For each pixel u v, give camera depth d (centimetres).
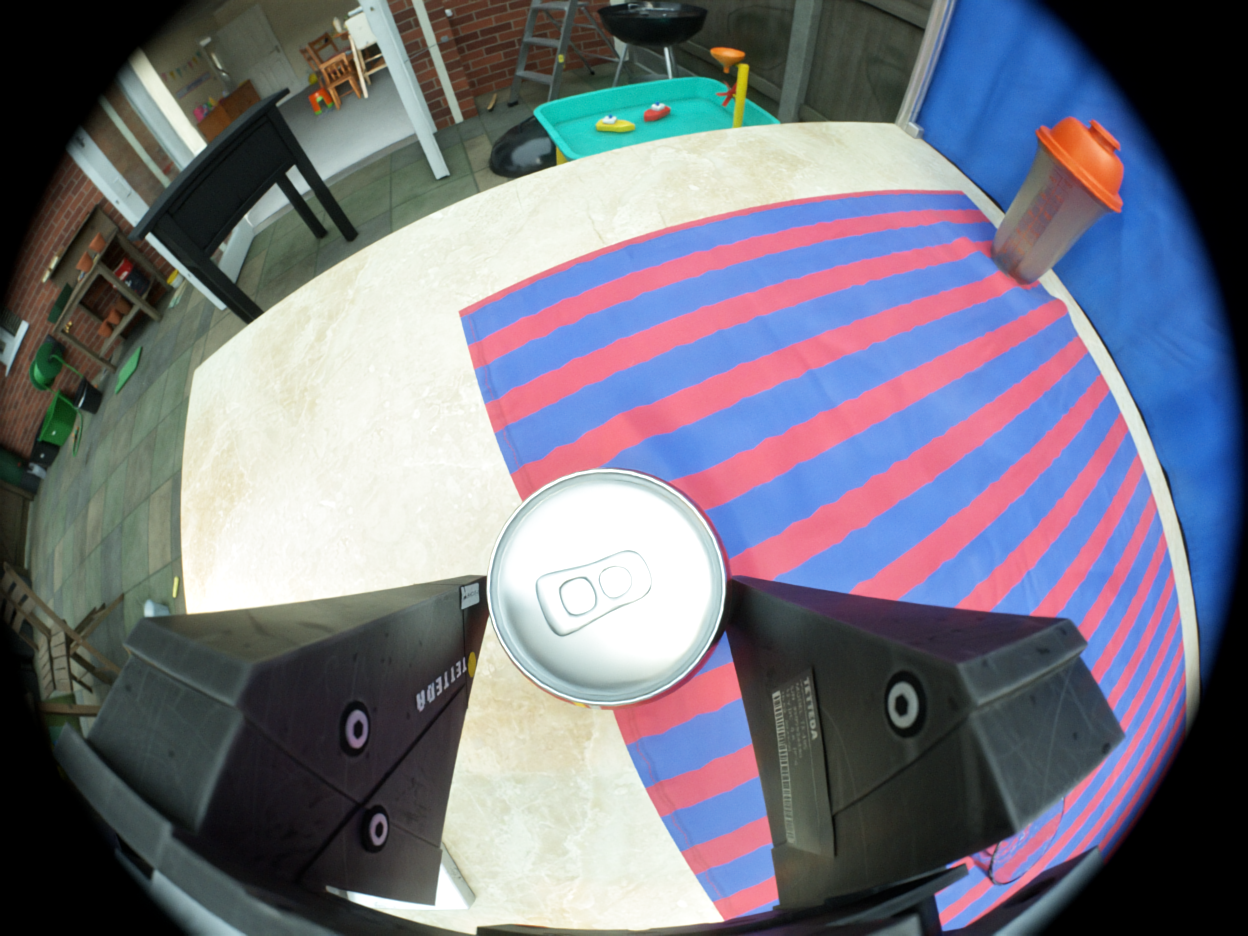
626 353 26.1
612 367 25.8
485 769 18.8
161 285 189.3
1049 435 21.8
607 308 27.4
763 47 118.2
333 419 26.7
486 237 31.1
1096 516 19.1
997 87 20.3
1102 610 16.6
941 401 23.5
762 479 22.9
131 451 143.8
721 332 26.1
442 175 171.3
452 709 8.0
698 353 25.7
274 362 29.5
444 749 7.1
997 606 18.7
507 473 24.2
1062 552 18.9
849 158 33.1
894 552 20.8
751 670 8.9
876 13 62.1
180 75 142.9
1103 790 10.3
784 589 8.7
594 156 34.2
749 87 145.2
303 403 27.5
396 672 5.8
